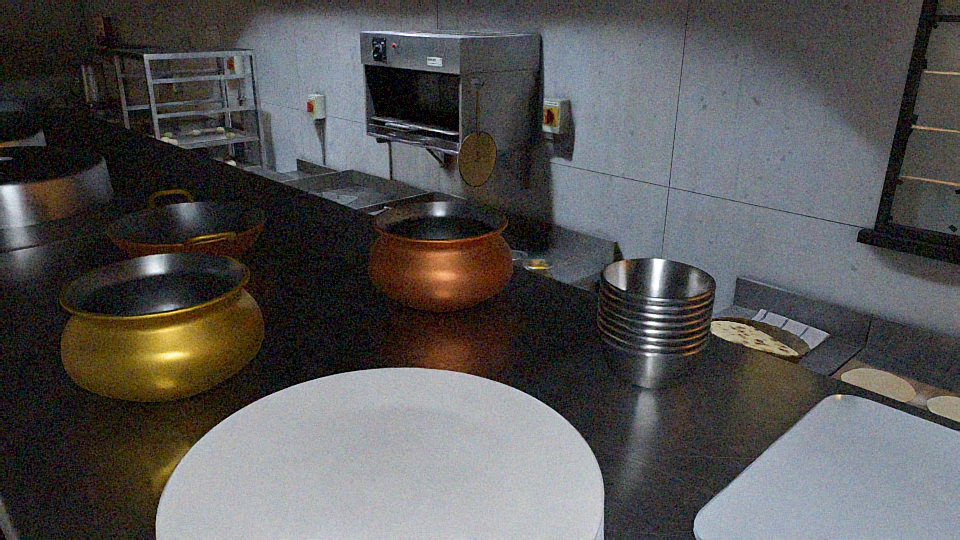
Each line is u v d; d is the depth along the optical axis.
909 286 2.060
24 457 0.440
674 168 2.524
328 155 4.160
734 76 2.286
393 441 0.344
